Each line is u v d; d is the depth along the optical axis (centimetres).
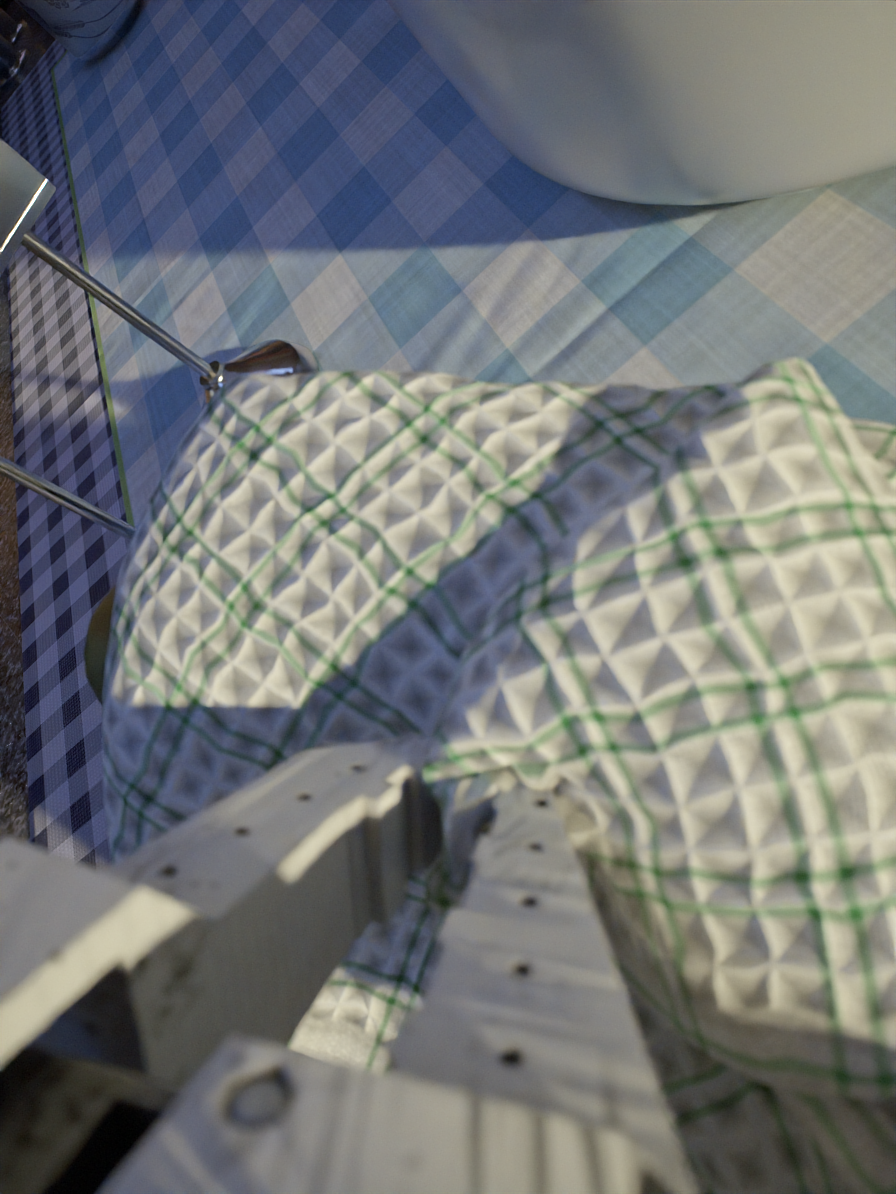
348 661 13.2
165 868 8.8
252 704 13.9
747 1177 10.5
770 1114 10.5
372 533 13.1
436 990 7.1
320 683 13.5
